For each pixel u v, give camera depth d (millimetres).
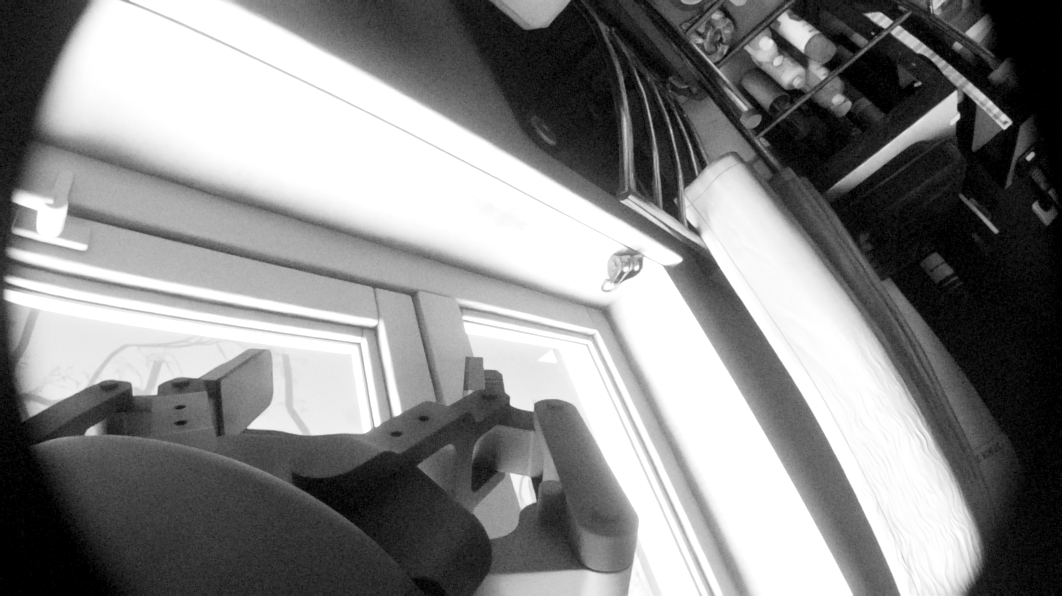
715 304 989
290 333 431
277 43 342
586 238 704
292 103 386
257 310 413
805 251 654
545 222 639
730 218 743
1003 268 1294
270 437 99
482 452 127
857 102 1495
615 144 1167
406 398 458
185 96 345
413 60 597
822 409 611
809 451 823
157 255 355
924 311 1441
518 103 779
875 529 537
